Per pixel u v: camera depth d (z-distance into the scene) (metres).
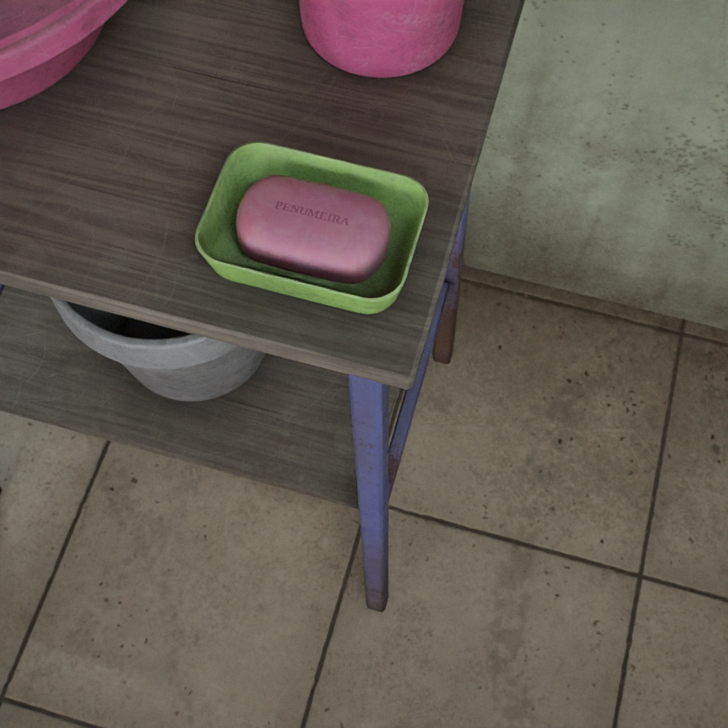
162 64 0.646
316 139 0.621
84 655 1.134
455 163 0.614
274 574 1.173
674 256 1.196
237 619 1.151
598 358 1.292
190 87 0.638
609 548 1.188
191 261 0.584
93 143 0.619
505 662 1.132
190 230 0.593
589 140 1.057
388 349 0.561
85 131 0.623
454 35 0.645
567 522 1.201
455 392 1.271
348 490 0.966
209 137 0.622
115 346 0.826
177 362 0.845
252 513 1.204
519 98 1.030
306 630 1.146
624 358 1.292
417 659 1.133
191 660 1.132
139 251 0.587
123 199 0.602
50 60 0.594
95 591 1.164
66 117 0.628
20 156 0.615
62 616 1.152
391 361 0.558
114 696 1.115
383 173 0.575
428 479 1.223
